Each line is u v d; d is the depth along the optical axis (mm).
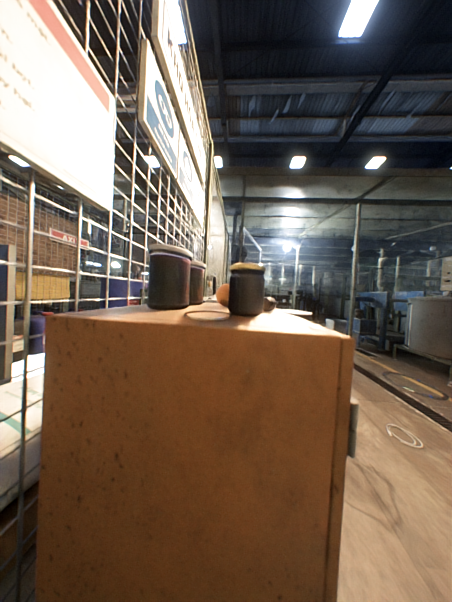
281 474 133
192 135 577
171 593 141
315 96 5691
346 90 5437
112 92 5859
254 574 136
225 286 328
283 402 132
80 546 146
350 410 133
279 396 133
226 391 135
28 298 166
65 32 173
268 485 134
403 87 5280
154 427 140
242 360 134
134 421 141
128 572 143
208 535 138
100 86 216
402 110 5929
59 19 167
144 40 308
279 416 133
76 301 215
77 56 186
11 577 276
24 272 1439
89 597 146
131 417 141
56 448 146
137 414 141
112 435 142
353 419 131
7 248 874
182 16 500
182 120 501
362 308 2749
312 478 132
